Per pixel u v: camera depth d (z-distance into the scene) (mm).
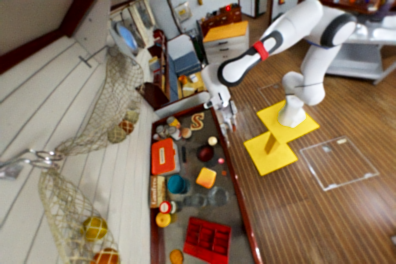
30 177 281
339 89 1492
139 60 1220
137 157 772
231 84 421
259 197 1276
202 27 2517
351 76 1507
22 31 289
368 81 1377
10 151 259
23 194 258
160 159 811
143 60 1319
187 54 2473
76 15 442
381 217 802
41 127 339
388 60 1391
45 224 277
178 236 629
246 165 1510
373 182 930
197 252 537
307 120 812
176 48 2406
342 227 880
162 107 1179
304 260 874
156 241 630
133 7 1045
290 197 1160
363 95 1325
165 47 2029
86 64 574
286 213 1104
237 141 1717
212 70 491
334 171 1106
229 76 399
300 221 1026
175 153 856
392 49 1439
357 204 910
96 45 586
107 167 539
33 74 350
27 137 300
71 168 391
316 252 870
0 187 226
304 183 1169
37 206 275
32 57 353
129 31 1090
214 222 608
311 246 903
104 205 459
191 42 2346
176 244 610
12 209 232
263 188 1306
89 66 588
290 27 332
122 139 446
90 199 416
